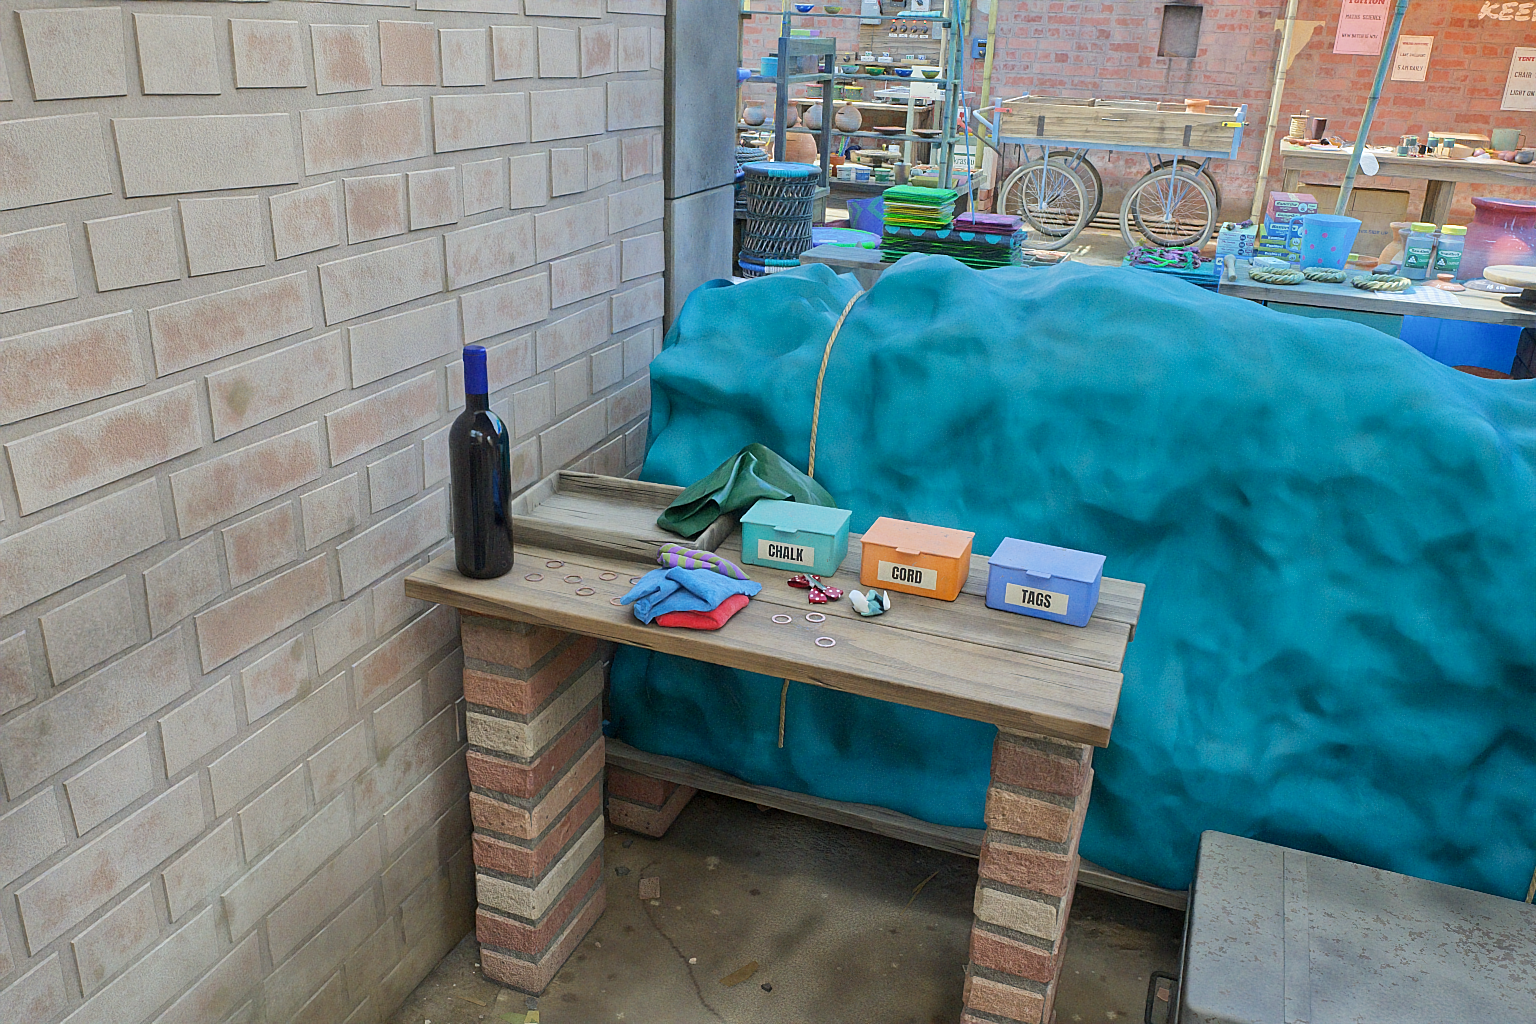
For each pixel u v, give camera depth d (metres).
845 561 1.744
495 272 1.834
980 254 3.612
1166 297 1.855
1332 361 1.792
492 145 1.774
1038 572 1.574
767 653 1.485
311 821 1.641
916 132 4.967
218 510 1.395
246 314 1.386
